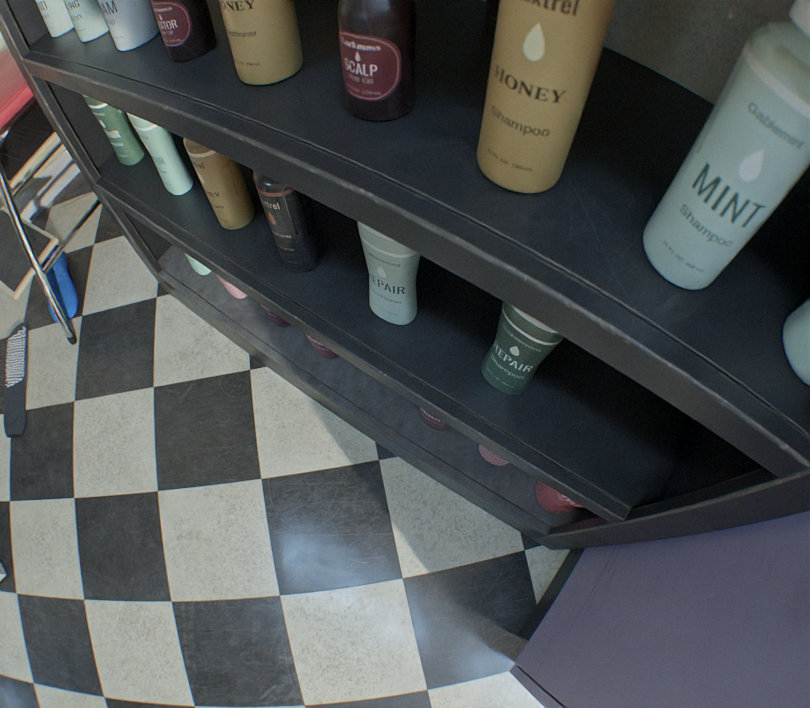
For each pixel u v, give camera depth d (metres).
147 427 0.937
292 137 0.302
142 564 0.812
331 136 0.299
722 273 0.258
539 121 0.223
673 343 0.238
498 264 0.258
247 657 0.746
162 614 0.770
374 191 0.278
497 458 0.749
